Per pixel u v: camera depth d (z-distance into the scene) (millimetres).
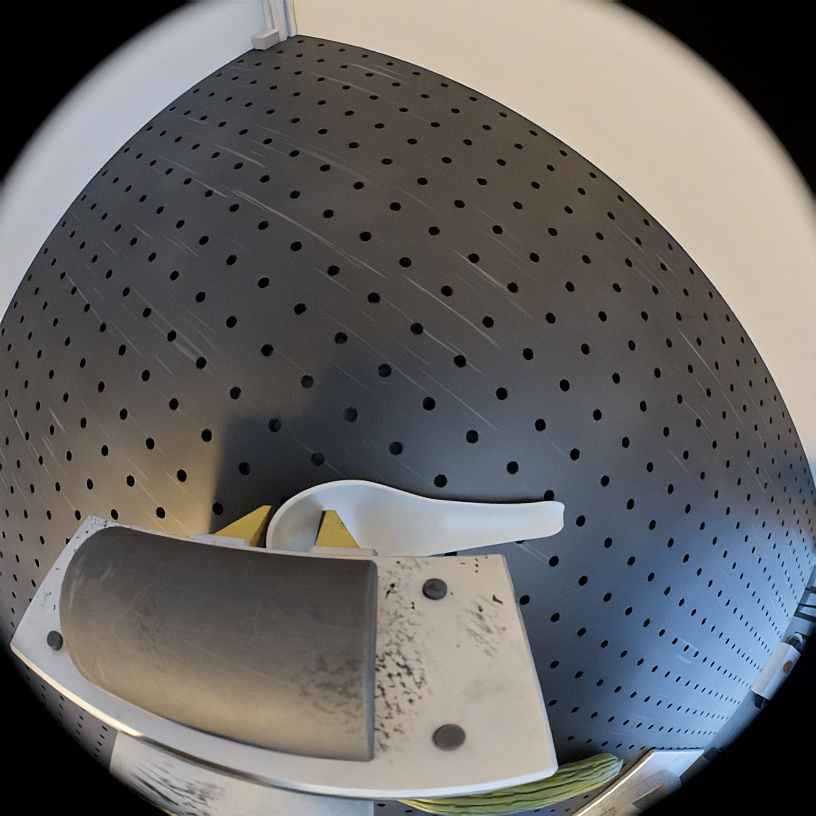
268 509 139
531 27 109
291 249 169
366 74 182
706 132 100
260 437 159
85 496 146
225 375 159
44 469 143
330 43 182
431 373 168
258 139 169
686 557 177
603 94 130
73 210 155
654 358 180
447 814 118
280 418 160
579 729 160
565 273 178
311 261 167
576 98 146
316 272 166
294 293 165
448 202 175
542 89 155
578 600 166
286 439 160
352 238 169
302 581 59
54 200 135
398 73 182
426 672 61
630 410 176
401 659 64
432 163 177
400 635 70
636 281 183
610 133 155
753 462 186
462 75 177
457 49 154
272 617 51
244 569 60
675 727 167
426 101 181
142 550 58
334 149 173
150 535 67
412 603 78
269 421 160
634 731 163
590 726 161
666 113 110
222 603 51
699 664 172
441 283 171
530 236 178
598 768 136
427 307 170
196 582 54
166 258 160
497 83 170
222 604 51
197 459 155
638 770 152
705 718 170
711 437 182
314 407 162
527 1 89
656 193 171
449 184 176
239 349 161
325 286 166
